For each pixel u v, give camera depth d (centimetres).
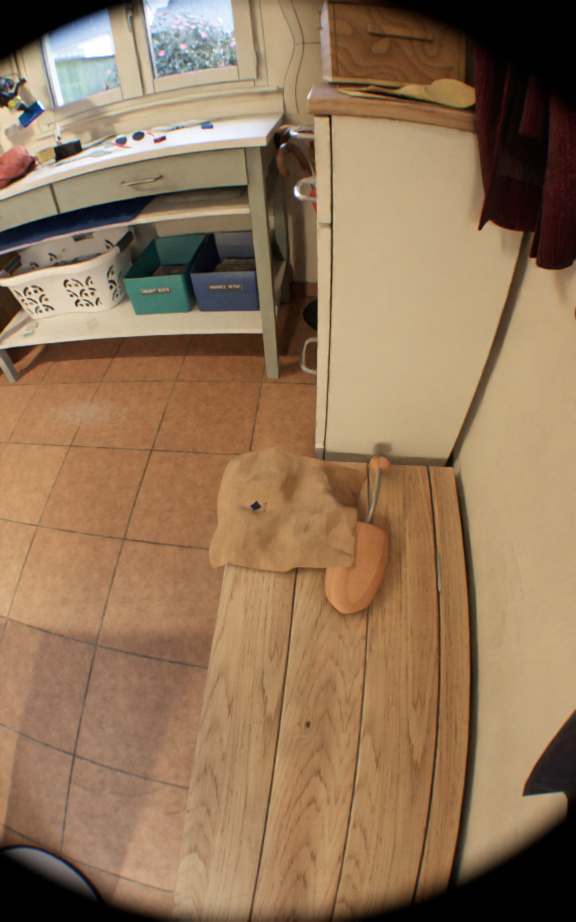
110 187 95.9
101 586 109.9
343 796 40.2
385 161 34.5
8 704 87.5
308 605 57.5
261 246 111.0
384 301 49.2
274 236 163.9
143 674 94.5
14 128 116.7
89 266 131.9
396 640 53.0
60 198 97.9
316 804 39.9
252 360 160.8
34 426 150.8
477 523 59.9
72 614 104.9
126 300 158.5
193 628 101.7
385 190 37.3
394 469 70.1
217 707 49.4
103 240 158.4
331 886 31.4
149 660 96.8
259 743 46.0
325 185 38.1
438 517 63.8
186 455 135.5
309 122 119.6
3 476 136.9
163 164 90.2
